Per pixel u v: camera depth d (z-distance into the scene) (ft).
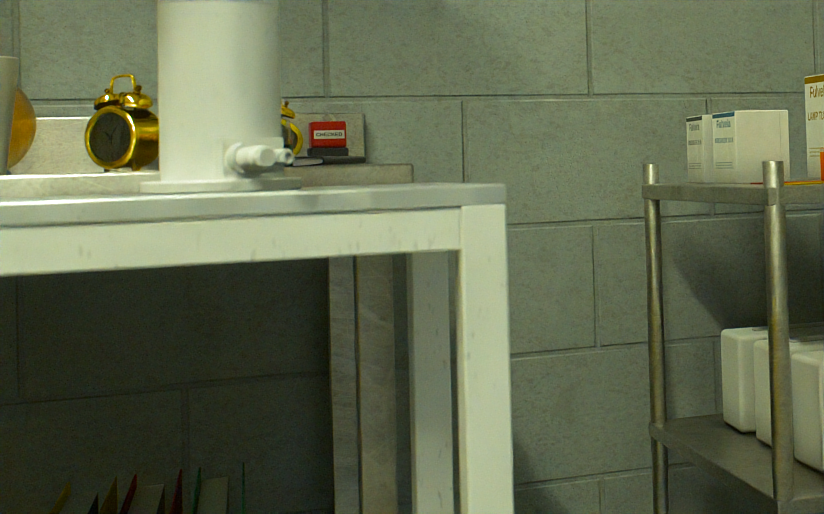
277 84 3.416
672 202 6.612
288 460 5.857
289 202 2.992
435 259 4.008
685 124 6.655
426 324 3.989
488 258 3.175
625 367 6.483
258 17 3.343
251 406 5.806
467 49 6.238
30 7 5.526
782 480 4.672
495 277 3.181
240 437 5.784
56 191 3.799
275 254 2.981
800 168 6.897
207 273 5.756
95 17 5.621
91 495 4.985
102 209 2.833
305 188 3.588
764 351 5.534
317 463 5.905
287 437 5.859
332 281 5.773
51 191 3.794
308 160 4.738
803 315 6.872
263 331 5.837
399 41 6.115
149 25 5.703
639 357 6.514
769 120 5.607
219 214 2.930
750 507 6.715
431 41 6.173
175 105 3.267
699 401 6.628
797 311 6.859
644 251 6.544
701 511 6.611
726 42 6.759
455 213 3.152
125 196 3.102
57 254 2.800
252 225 2.963
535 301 6.320
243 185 3.240
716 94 6.727
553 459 6.326
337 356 5.769
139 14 5.689
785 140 5.632
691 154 6.115
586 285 6.422
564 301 6.376
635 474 6.483
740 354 5.819
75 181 3.820
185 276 5.721
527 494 6.270
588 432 6.398
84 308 5.563
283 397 5.859
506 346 3.186
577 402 6.382
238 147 3.234
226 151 3.242
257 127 3.327
